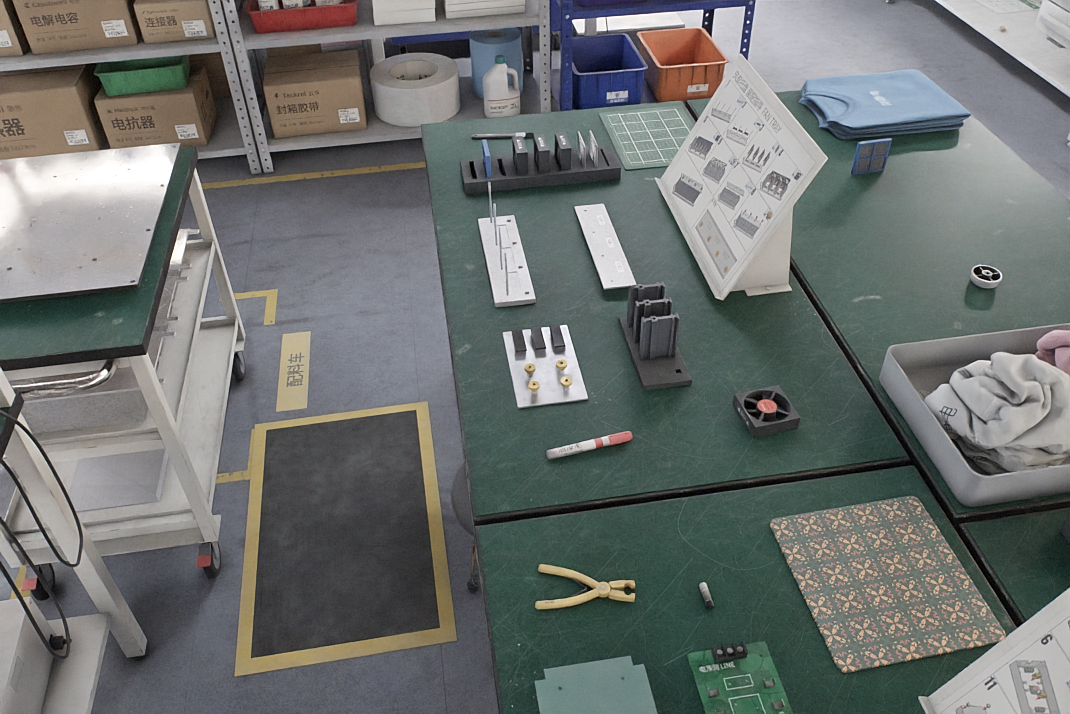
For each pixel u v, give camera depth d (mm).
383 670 2003
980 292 1729
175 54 3339
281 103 3582
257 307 3016
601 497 1366
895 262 1809
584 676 1129
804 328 1658
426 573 2186
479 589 2159
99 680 1996
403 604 2121
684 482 1385
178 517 2077
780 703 1092
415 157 3772
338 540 2267
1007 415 1322
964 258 1814
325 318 2963
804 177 1568
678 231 1909
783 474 1395
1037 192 2000
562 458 1428
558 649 1174
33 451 1599
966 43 4561
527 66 4104
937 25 4747
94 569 1806
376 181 3629
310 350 2842
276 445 2521
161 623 2105
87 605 2145
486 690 1962
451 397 2666
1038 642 985
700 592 1235
